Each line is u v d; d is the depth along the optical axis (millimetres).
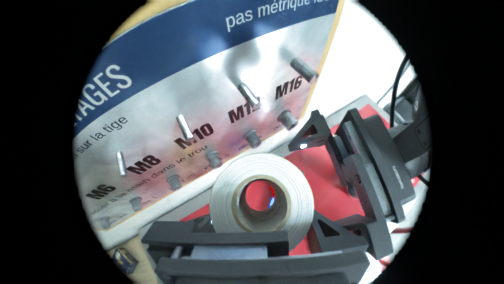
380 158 119
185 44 111
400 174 114
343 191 474
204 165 292
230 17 111
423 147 95
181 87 140
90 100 98
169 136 182
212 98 171
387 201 111
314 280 60
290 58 184
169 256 88
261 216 179
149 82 119
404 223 1150
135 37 87
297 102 289
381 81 620
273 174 128
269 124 300
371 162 127
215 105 183
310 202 122
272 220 145
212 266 68
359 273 63
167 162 221
